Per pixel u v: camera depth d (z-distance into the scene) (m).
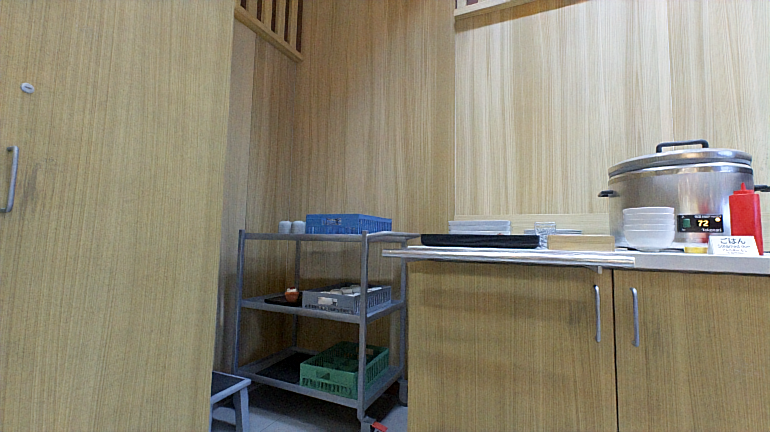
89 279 0.870
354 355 1.836
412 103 1.964
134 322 0.965
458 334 1.060
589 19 1.606
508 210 1.689
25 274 0.762
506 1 1.731
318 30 2.312
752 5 1.359
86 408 0.860
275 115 2.184
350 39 2.191
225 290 1.815
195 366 1.134
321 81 2.263
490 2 1.766
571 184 1.580
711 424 0.795
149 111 1.012
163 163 1.047
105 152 0.907
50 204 0.803
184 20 1.117
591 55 1.590
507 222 1.349
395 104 2.011
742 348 0.783
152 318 1.011
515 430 0.969
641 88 1.494
